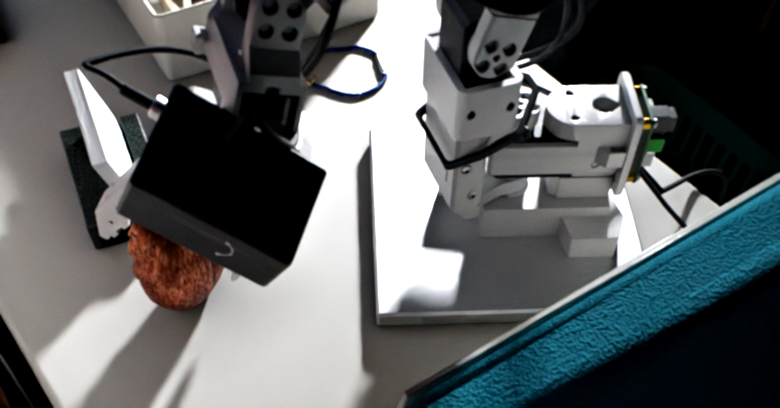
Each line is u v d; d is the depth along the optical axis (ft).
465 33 1.242
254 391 1.461
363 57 1.987
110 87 1.922
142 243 1.382
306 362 1.495
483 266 1.575
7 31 2.040
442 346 1.516
